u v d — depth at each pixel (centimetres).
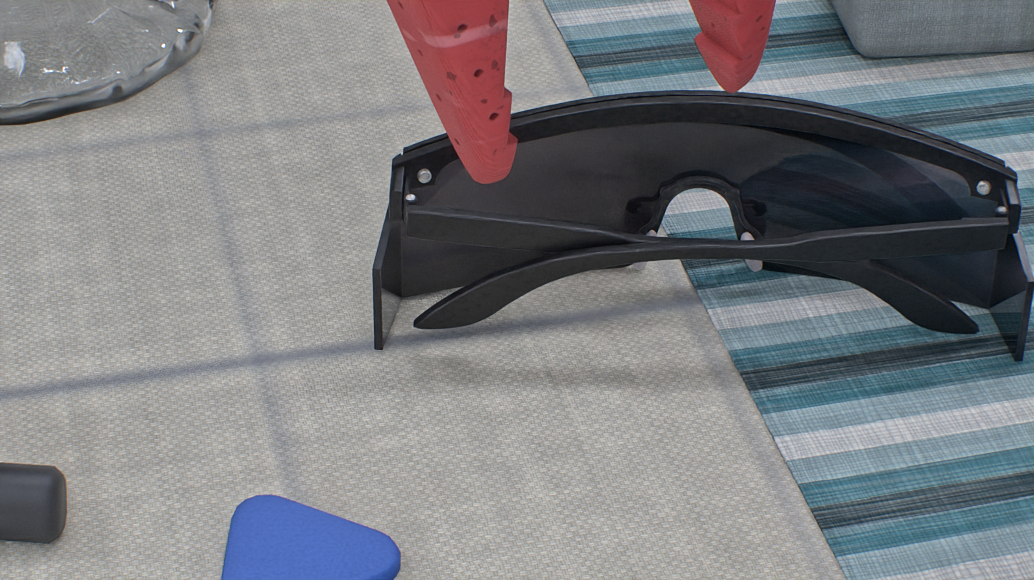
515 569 48.9
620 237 53.5
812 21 67.4
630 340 55.3
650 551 49.4
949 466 51.6
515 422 52.8
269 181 60.6
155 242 58.3
